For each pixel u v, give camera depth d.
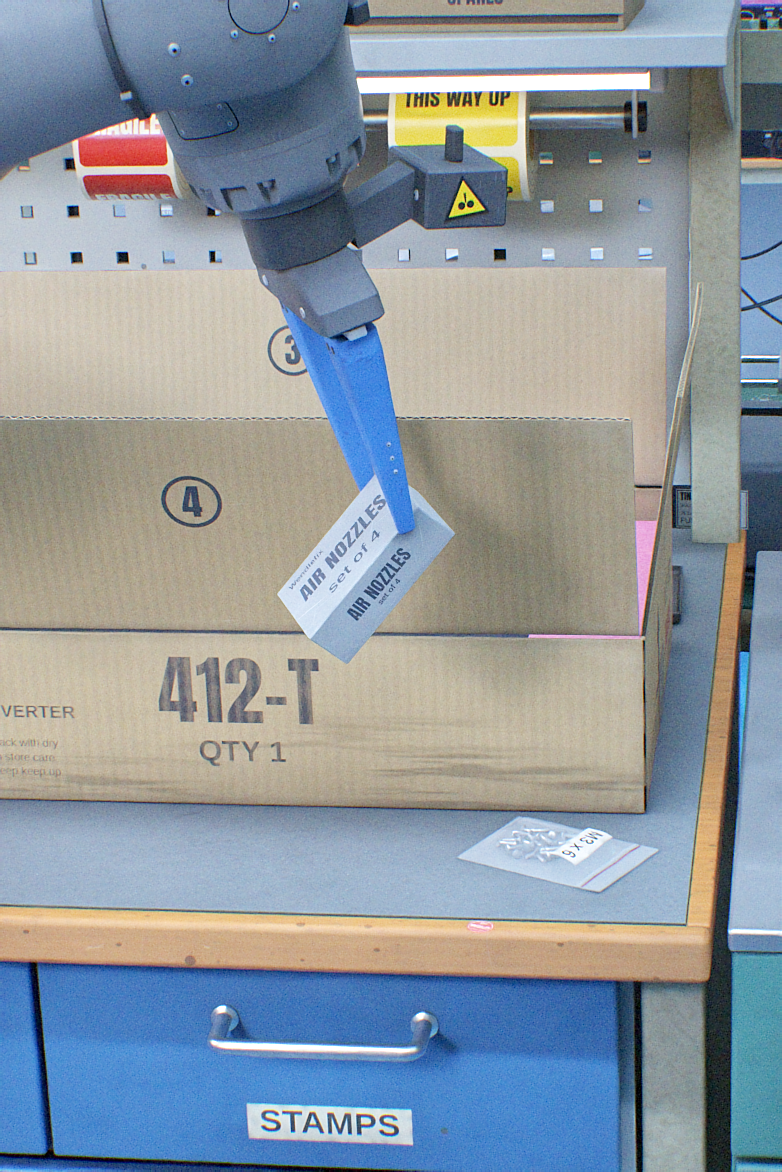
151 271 2.033
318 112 1.442
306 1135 1.711
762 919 1.616
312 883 1.686
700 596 2.140
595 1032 1.660
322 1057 1.646
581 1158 1.689
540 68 1.894
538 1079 1.676
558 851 1.689
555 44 1.887
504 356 2.008
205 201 1.478
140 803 1.810
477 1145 1.696
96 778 1.808
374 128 2.115
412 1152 1.704
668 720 1.908
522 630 1.732
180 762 1.796
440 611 1.732
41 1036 1.729
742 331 5.455
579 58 1.888
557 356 2.003
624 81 1.950
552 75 1.953
